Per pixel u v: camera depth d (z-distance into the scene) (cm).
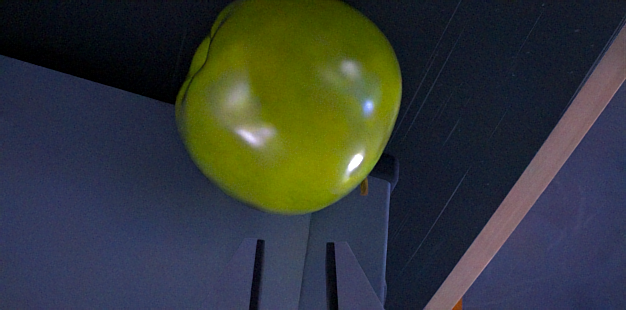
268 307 28.7
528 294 165.4
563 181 141.7
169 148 32.3
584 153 136.5
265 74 25.8
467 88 33.4
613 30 30.5
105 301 26.9
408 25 31.5
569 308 167.5
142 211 29.9
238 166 26.9
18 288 26.3
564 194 143.9
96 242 28.4
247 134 26.2
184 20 32.6
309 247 30.9
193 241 29.7
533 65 32.2
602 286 161.3
